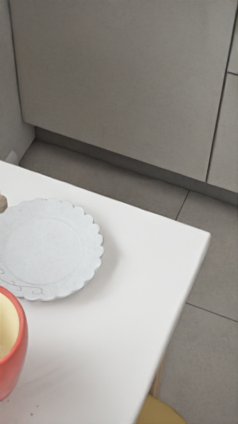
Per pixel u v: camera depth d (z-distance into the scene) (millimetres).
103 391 821
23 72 1774
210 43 1491
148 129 1752
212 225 1890
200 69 1552
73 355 846
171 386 1629
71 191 986
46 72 1743
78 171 1984
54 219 939
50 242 924
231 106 1595
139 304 887
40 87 1790
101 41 1602
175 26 1493
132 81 1655
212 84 1570
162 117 1703
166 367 1655
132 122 1755
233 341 1698
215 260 1827
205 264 1820
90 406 810
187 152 1758
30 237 927
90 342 856
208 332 1709
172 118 1693
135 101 1699
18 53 1732
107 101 1735
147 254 930
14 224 931
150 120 1726
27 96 1834
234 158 1711
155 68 1599
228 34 1457
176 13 1468
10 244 918
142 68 1614
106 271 913
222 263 1823
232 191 1893
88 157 2015
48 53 1693
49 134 2012
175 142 1749
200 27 1471
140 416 1110
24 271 896
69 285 876
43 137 2032
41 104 1836
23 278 888
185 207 1922
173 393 1619
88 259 900
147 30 1529
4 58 1703
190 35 1496
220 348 1686
